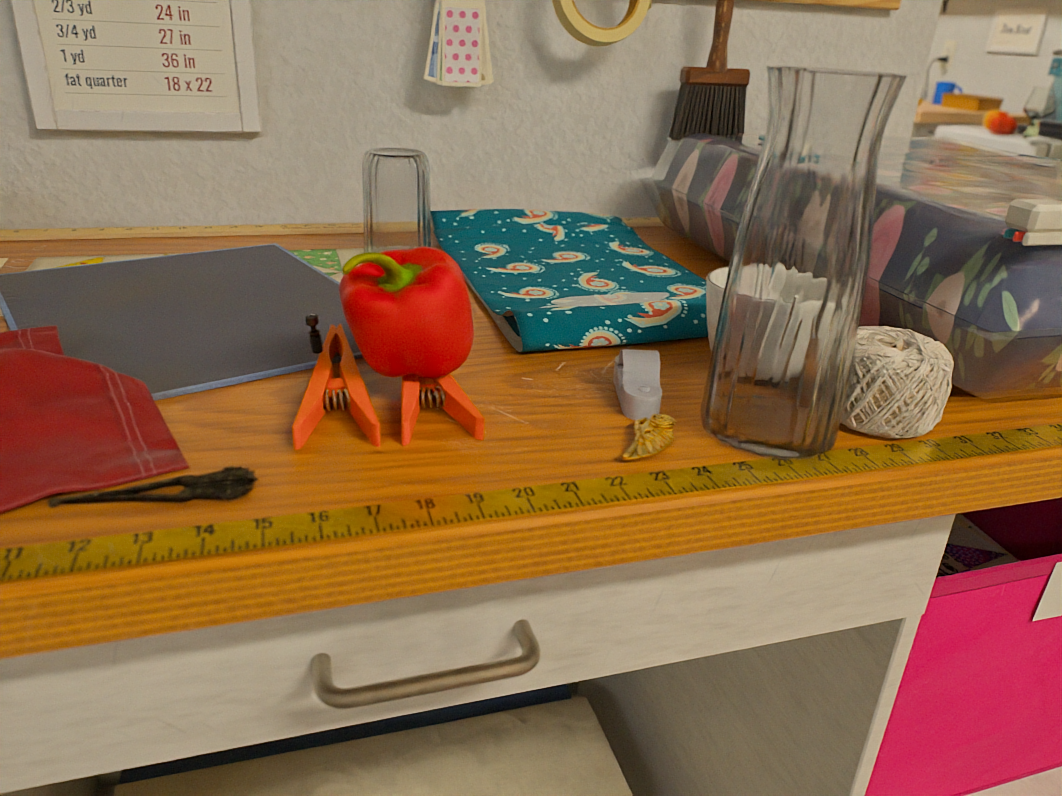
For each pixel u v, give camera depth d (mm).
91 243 792
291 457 433
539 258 803
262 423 466
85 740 402
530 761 988
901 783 732
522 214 893
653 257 830
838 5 973
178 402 486
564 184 981
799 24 985
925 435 495
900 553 527
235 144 856
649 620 484
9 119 787
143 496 385
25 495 380
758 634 519
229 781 943
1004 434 500
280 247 799
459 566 386
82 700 392
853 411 484
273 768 962
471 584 393
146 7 771
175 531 365
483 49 846
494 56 896
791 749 741
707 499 417
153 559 346
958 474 464
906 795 744
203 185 863
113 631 346
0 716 383
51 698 387
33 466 404
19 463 407
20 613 330
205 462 423
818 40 1001
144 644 389
